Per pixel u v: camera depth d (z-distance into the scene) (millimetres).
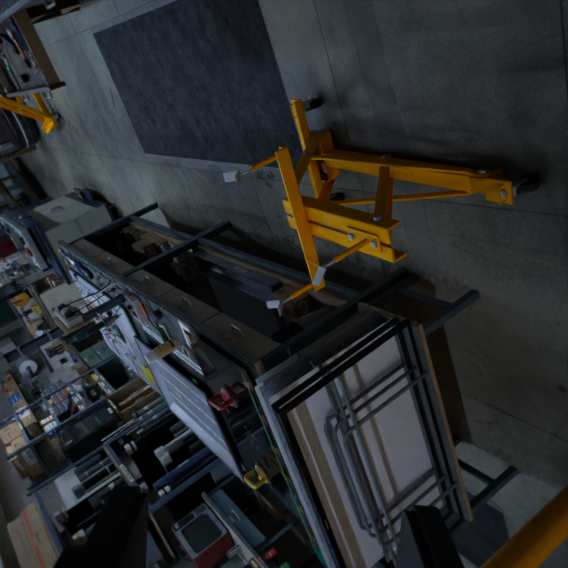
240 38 2657
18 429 6670
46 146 7019
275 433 2166
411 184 2214
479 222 2035
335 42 2177
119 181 5316
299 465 1957
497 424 2527
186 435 5458
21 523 5118
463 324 2374
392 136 2171
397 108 2084
